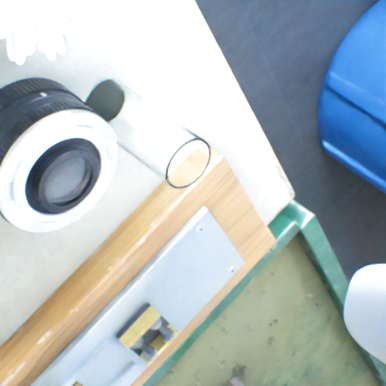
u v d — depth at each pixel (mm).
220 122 451
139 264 438
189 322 500
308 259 596
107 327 441
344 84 1933
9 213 339
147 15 377
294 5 1793
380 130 1895
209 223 454
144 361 466
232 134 463
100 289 427
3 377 416
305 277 604
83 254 433
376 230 2624
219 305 525
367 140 1938
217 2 1633
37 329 423
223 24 1677
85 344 436
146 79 397
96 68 373
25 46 258
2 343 427
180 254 451
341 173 2296
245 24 1720
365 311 195
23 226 348
